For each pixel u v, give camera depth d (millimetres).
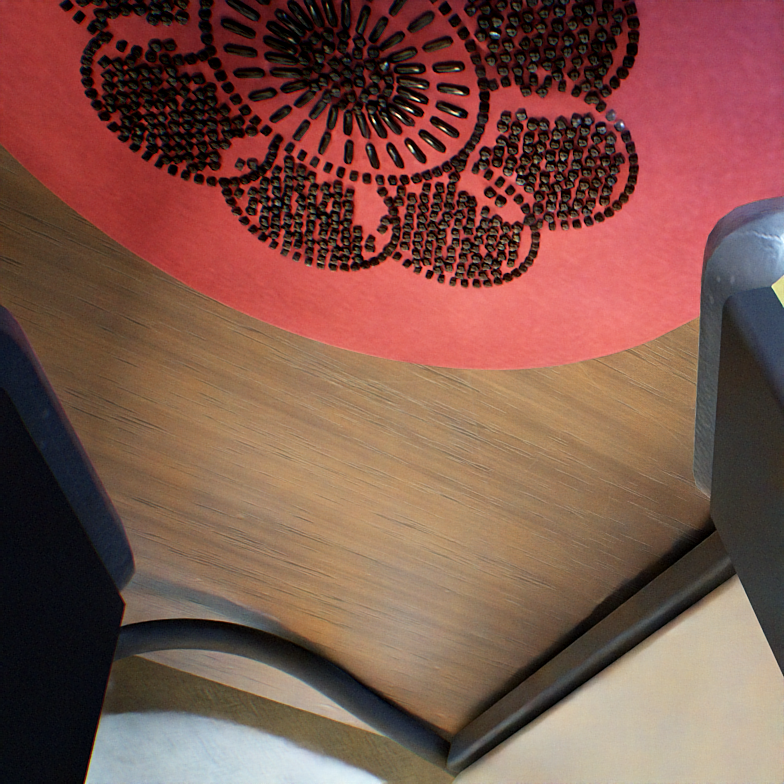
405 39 92
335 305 119
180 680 261
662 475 173
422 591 208
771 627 70
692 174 102
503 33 91
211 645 213
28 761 56
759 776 137
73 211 141
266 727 267
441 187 103
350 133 100
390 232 110
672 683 166
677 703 162
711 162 101
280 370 162
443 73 94
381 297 117
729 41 91
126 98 99
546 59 93
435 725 254
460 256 110
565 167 101
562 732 194
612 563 194
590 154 99
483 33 91
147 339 159
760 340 62
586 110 97
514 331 120
